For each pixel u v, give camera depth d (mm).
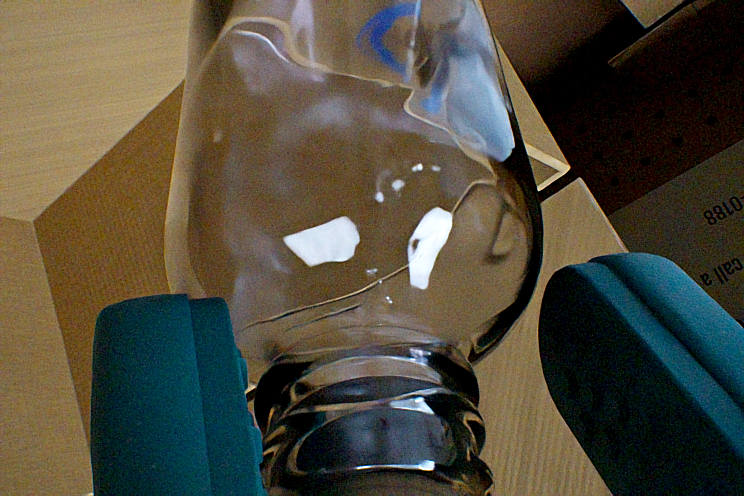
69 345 527
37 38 442
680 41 613
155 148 509
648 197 650
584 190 357
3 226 548
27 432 479
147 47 473
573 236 359
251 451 62
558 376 90
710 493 67
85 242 534
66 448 492
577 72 667
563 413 91
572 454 353
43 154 517
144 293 496
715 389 71
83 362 517
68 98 485
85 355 517
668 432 72
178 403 65
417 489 67
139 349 70
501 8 564
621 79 679
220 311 76
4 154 505
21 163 517
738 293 606
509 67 376
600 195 672
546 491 358
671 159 647
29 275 541
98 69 474
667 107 655
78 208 543
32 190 542
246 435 63
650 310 80
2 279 524
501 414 371
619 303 80
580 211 358
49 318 534
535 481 361
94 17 443
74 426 504
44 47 448
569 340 87
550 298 92
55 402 503
